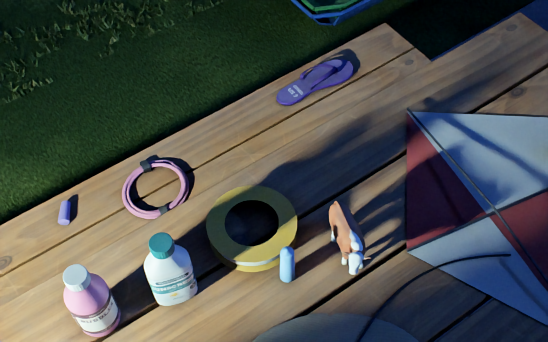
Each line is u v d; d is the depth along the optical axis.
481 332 1.009
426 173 1.177
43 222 1.501
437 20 2.483
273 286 1.062
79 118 2.255
